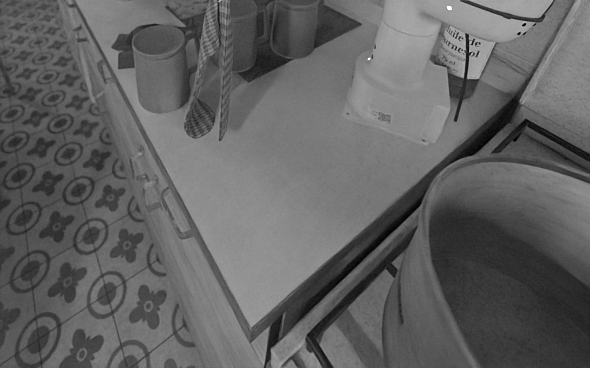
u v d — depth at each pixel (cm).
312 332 33.5
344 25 82.7
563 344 32.2
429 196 27.8
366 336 36.2
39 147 156.3
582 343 32.3
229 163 50.6
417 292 25.7
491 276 36.9
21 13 261.0
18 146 156.8
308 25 68.1
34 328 101.6
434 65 58.3
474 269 37.4
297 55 70.9
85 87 178.3
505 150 55.8
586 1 46.0
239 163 50.6
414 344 25.7
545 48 57.4
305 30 68.4
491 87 64.3
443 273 37.1
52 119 170.5
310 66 69.7
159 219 87.5
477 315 34.0
